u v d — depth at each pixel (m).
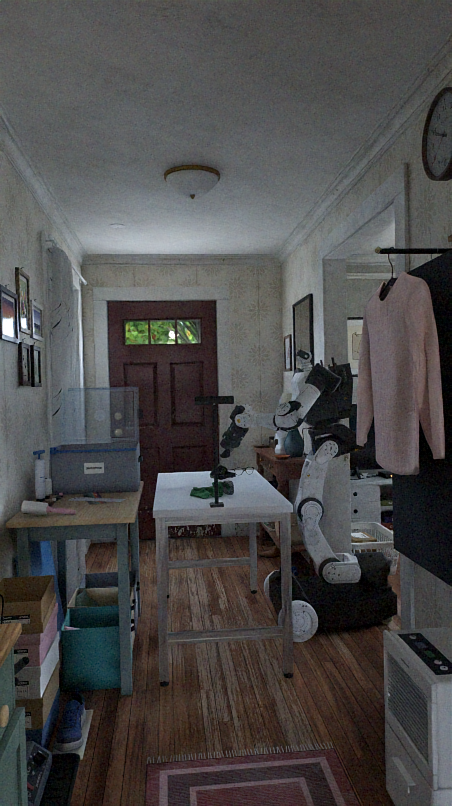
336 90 2.350
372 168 2.937
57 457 3.105
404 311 1.913
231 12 1.847
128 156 2.962
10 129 2.580
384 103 2.468
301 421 3.004
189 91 2.330
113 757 2.133
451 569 1.917
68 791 1.949
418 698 1.619
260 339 5.275
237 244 4.823
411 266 2.508
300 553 4.691
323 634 3.149
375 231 3.170
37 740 2.111
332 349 3.849
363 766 2.050
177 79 2.238
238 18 1.878
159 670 2.633
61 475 3.109
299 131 2.719
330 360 3.850
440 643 1.739
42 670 2.128
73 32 1.931
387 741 1.829
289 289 4.936
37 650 2.110
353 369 5.354
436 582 2.350
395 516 2.379
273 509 2.649
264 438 5.299
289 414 2.972
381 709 2.407
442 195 2.216
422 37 2.004
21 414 2.878
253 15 1.864
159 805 1.872
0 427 2.508
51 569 3.248
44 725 2.141
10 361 2.698
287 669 2.683
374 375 2.218
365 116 2.583
